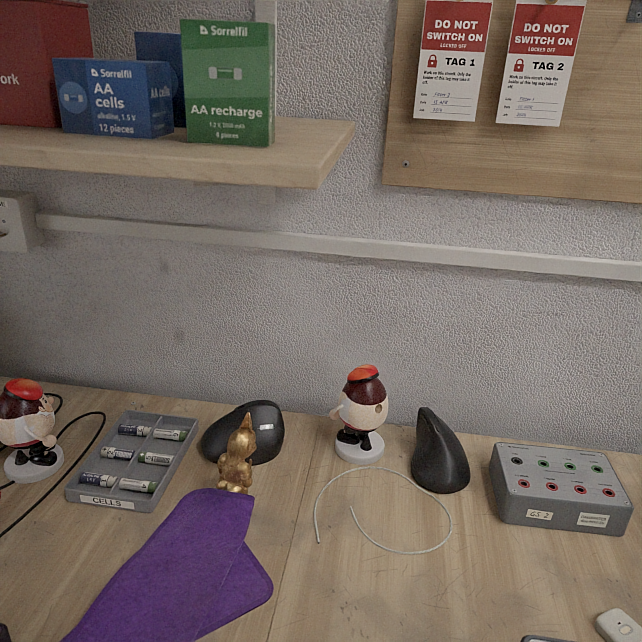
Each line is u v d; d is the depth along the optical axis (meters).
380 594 0.587
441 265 0.788
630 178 0.691
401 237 0.779
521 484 0.679
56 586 0.579
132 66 0.480
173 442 0.789
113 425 0.790
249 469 0.656
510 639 0.548
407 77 0.678
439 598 0.586
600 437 0.873
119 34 0.716
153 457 0.740
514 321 0.809
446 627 0.556
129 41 0.718
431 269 0.793
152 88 0.494
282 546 0.638
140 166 0.446
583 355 0.816
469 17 0.625
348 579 0.602
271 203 0.773
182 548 0.619
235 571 0.602
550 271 0.753
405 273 0.801
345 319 0.848
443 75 0.654
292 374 0.906
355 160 0.742
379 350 0.863
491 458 0.757
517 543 0.656
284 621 0.555
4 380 0.919
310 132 0.595
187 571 0.595
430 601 0.582
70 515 0.666
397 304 0.824
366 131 0.724
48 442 0.695
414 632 0.550
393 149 0.717
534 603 0.585
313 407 0.928
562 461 0.721
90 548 0.624
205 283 0.856
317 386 0.909
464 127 0.693
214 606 0.564
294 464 0.764
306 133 0.587
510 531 0.672
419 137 0.706
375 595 0.586
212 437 0.759
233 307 0.867
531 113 0.658
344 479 0.741
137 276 0.868
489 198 0.738
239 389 0.935
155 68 0.495
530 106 0.655
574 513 0.662
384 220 0.772
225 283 0.851
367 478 0.745
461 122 0.691
